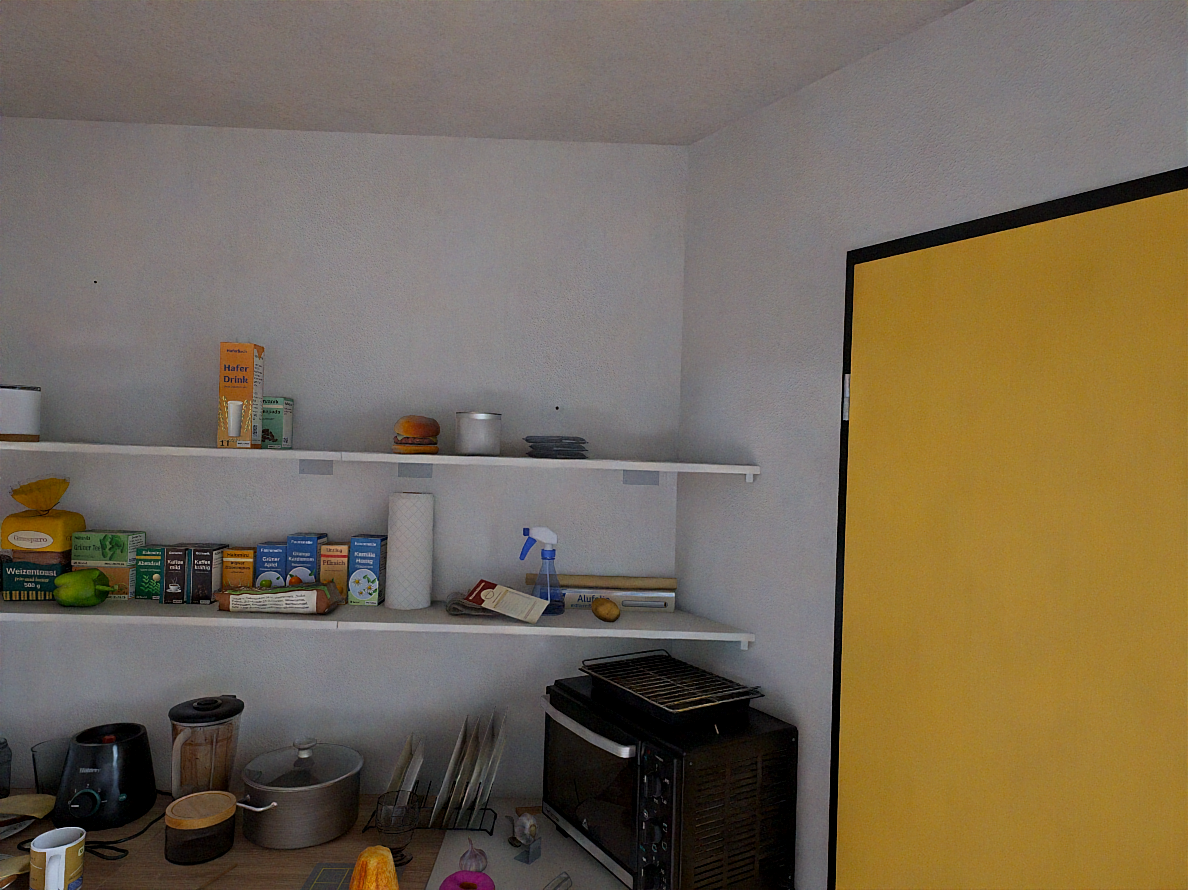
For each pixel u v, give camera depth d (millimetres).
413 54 1497
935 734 1265
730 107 1679
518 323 1890
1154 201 1022
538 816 1797
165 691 1885
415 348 1888
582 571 1893
